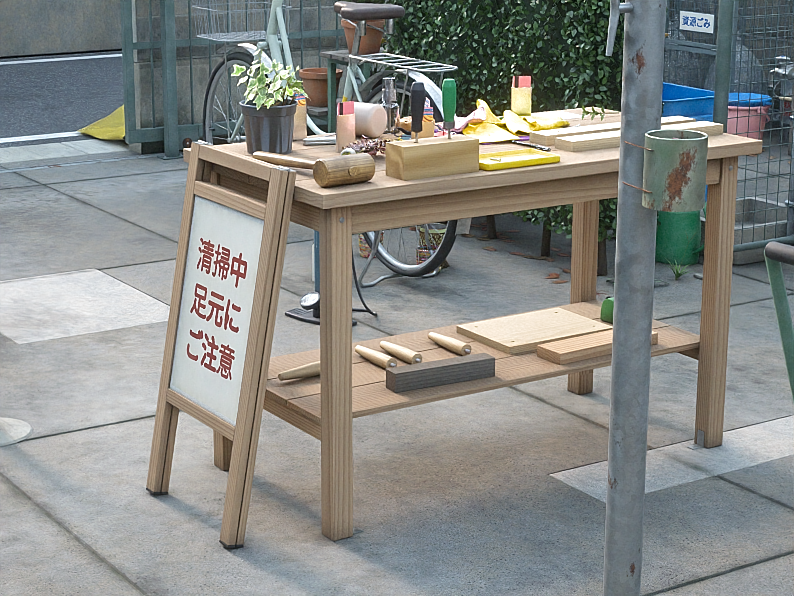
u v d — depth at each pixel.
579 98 5.691
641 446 2.178
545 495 3.924
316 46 8.518
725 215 4.084
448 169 3.612
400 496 3.915
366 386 3.851
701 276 5.846
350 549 3.622
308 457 4.158
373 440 4.277
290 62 6.205
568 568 3.532
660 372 4.830
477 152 3.644
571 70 5.663
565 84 5.712
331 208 3.475
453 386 3.854
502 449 4.218
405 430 4.350
